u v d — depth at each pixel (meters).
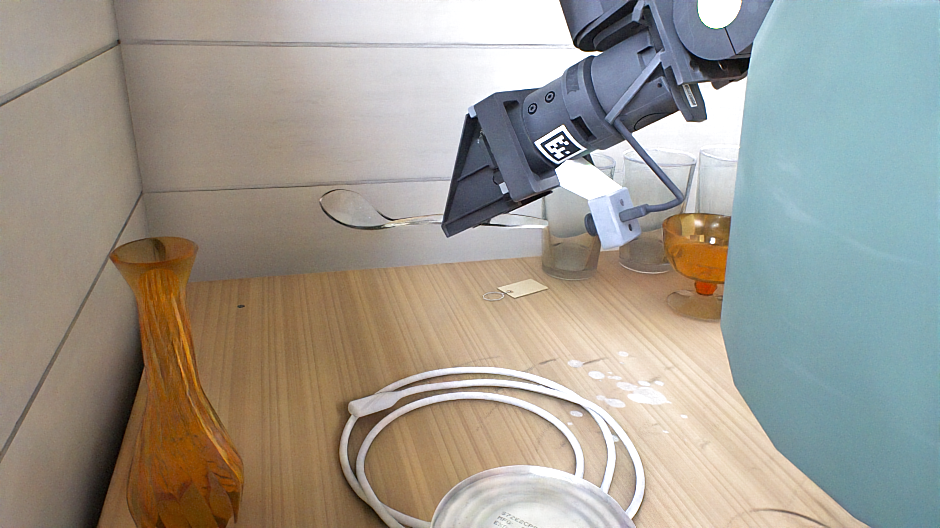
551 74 0.769
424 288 0.696
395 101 0.735
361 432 0.473
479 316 0.641
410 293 0.684
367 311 0.644
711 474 0.444
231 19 0.667
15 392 0.340
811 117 0.111
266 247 0.754
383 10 0.700
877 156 0.101
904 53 0.097
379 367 0.552
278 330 0.605
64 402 0.411
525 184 0.469
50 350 0.393
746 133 0.137
